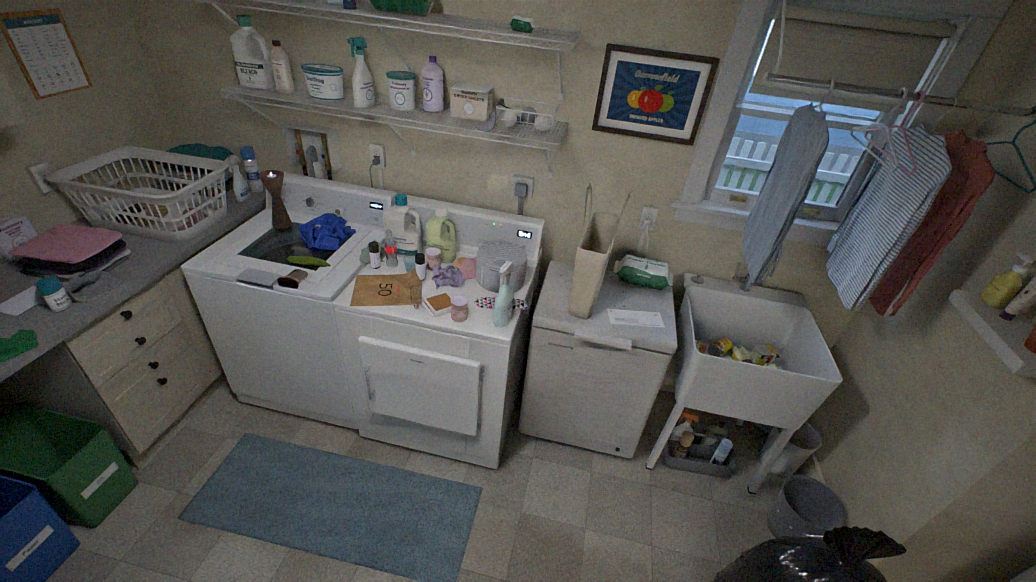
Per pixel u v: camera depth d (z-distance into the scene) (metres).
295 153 2.450
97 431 1.963
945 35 1.634
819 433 2.378
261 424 2.456
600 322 2.028
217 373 2.479
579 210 2.343
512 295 1.824
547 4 1.864
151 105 2.445
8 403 2.071
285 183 2.375
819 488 2.193
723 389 1.999
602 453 2.500
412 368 1.951
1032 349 1.309
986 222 1.677
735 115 1.997
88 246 1.866
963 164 1.546
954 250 1.797
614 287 2.249
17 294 1.749
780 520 2.153
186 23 2.212
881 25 1.651
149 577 1.856
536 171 2.273
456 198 2.449
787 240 2.211
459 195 2.435
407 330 1.882
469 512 2.174
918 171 1.584
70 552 1.886
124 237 2.115
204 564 1.910
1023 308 1.475
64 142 2.086
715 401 2.055
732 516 2.280
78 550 1.910
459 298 1.851
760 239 1.884
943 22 1.720
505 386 1.956
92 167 2.161
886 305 1.786
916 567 1.830
